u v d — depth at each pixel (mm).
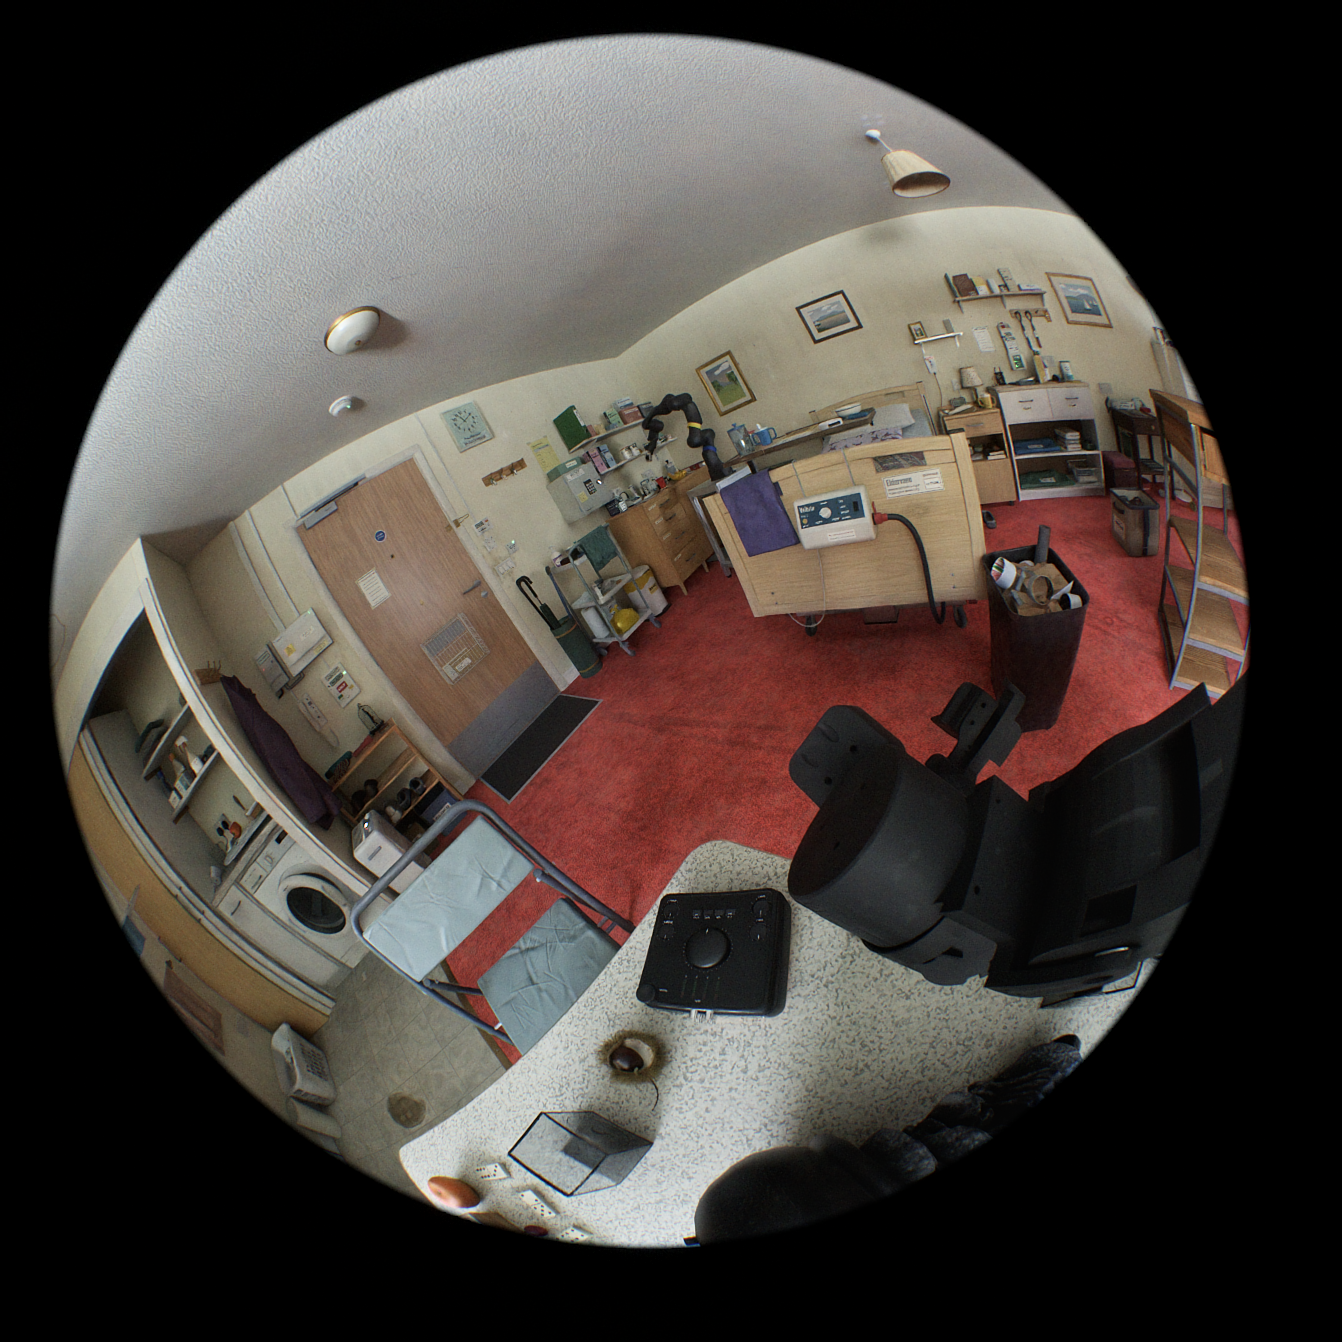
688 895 314
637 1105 153
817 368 2391
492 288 1171
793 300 2069
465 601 2334
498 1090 175
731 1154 78
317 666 1628
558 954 591
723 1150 85
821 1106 101
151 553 505
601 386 3167
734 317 2439
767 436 1795
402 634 2028
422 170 260
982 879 60
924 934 68
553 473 2673
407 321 1032
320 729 1611
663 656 2521
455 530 2278
